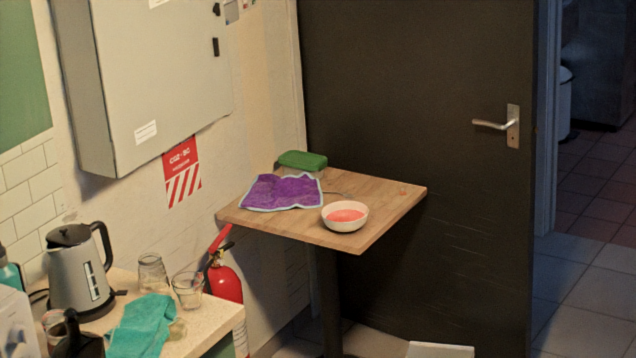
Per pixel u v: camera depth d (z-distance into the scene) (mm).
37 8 2817
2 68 2359
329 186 3760
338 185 3762
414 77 3641
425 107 3662
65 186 3033
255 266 3943
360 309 4256
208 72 3242
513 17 3310
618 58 5538
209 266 3522
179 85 3137
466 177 3670
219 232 3711
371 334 4233
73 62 2896
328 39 3812
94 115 2938
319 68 3893
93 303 2776
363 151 3918
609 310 4264
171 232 3484
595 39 5564
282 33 3807
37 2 2813
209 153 3577
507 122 3471
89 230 2765
